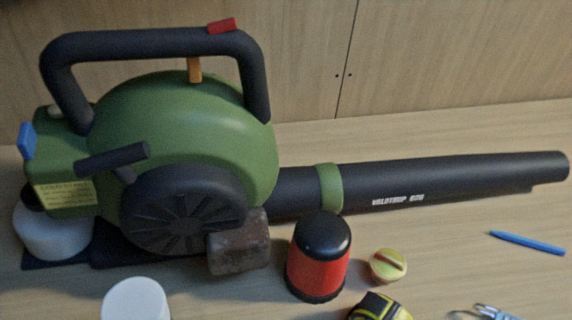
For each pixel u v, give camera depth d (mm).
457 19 801
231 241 585
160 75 556
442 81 904
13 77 737
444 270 725
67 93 506
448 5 777
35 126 560
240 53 503
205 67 783
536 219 796
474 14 800
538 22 838
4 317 641
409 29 799
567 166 779
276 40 767
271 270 706
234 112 551
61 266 692
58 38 471
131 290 479
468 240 761
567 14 836
